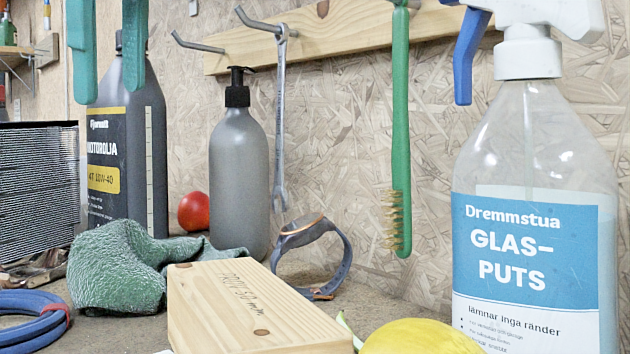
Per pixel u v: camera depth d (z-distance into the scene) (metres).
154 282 0.472
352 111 0.568
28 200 0.554
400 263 0.513
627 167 0.344
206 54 0.823
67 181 0.613
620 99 0.347
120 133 0.613
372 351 0.252
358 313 0.470
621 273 0.348
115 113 0.617
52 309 0.443
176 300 0.383
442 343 0.237
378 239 0.538
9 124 0.580
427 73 0.481
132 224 0.540
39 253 0.614
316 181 0.623
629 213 0.343
